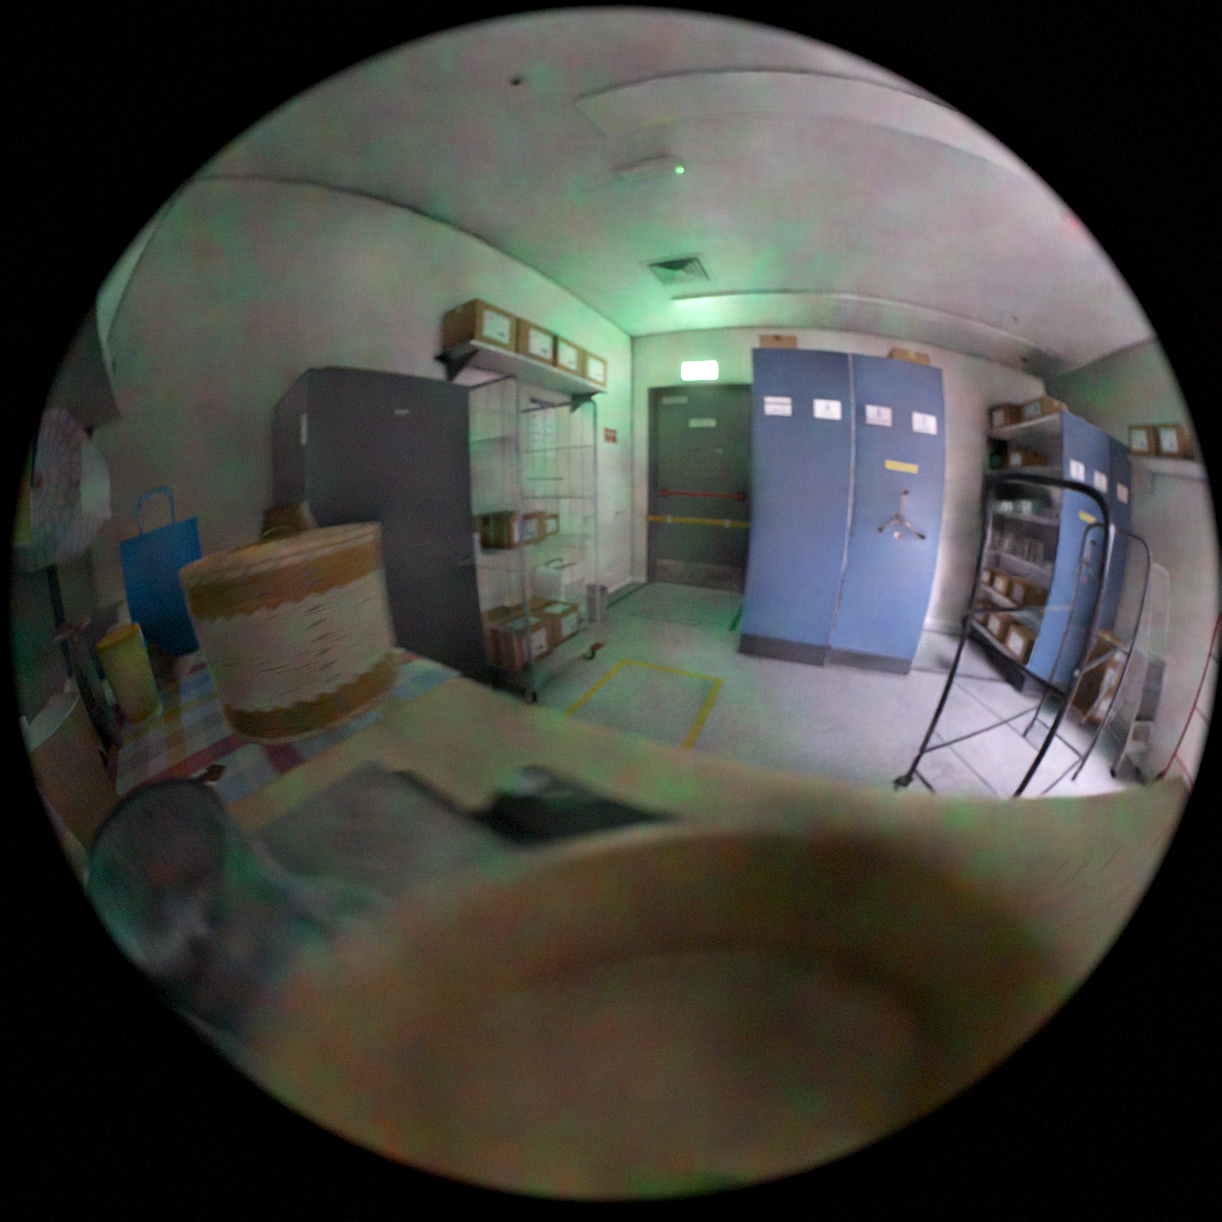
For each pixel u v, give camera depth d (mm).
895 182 483
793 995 58
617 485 3599
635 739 279
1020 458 1539
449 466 1310
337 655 258
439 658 1417
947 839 139
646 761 254
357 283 974
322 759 221
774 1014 53
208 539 779
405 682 346
